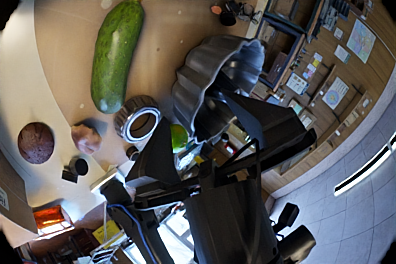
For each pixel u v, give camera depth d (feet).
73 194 0.640
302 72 5.928
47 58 0.206
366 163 3.091
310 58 5.184
